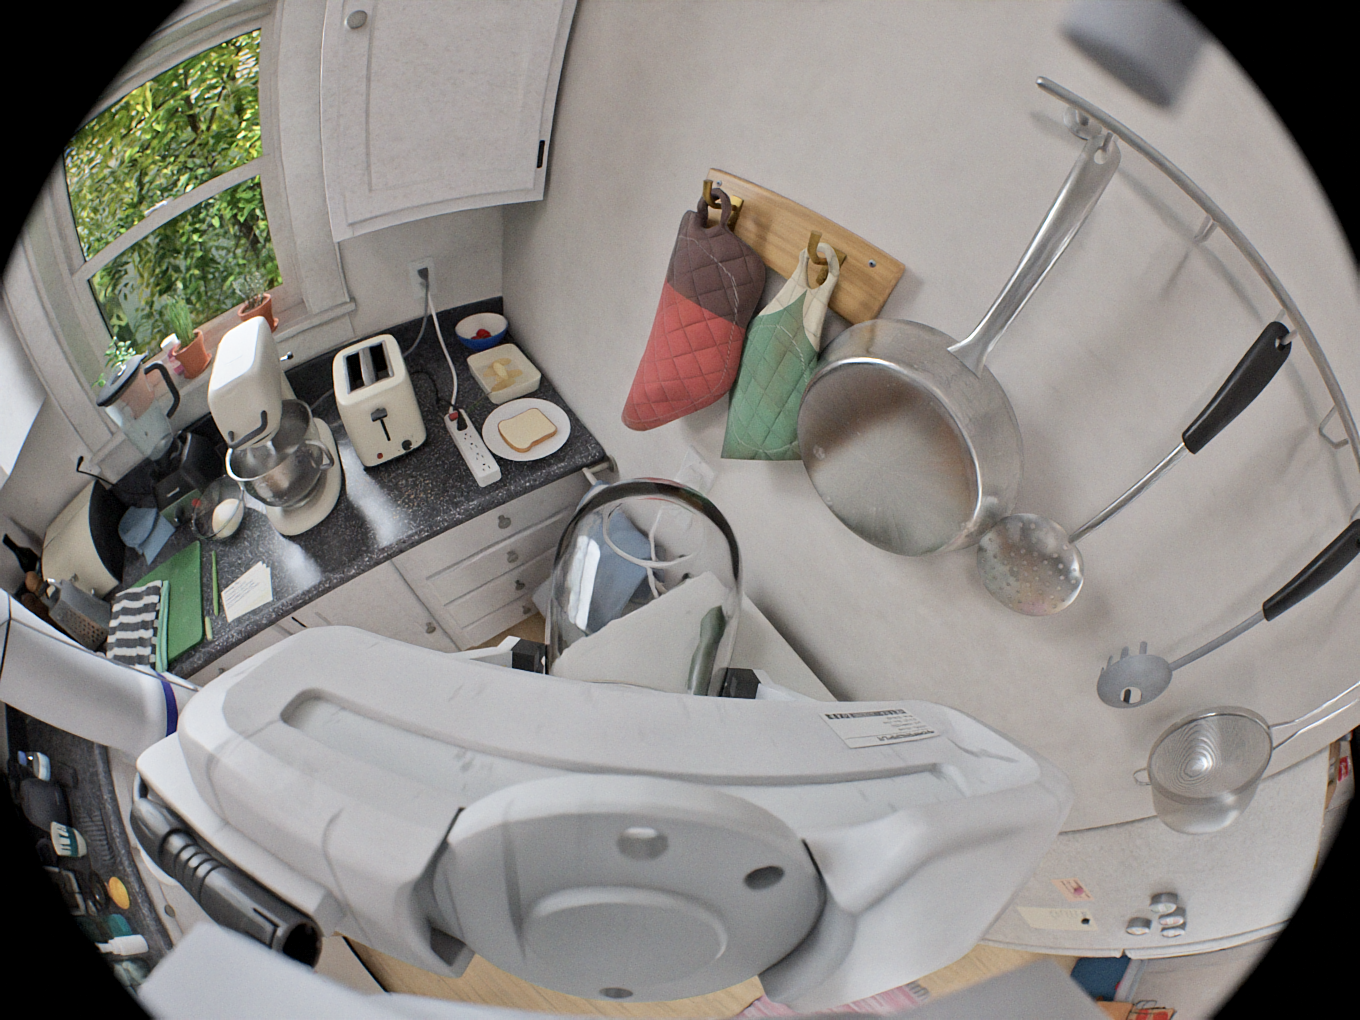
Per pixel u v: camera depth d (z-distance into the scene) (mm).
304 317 624
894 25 133
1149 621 204
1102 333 176
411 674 80
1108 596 239
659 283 534
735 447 498
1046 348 222
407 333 876
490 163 477
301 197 406
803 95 241
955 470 262
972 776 65
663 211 456
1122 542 217
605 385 779
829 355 328
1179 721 153
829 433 356
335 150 285
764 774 69
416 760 55
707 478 649
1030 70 90
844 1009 794
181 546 460
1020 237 193
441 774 54
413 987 582
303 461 524
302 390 743
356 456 723
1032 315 219
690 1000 810
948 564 383
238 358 375
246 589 495
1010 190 176
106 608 266
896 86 180
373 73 213
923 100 174
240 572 506
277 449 578
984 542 297
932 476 284
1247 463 95
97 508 262
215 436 587
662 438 707
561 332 827
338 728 54
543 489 890
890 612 475
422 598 901
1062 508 260
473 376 925
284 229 475
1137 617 215
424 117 333
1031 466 274
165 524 454
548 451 837
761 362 417
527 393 935
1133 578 214
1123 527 214
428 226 698
